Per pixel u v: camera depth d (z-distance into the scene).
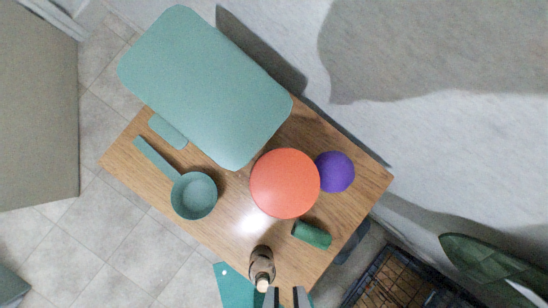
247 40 0.405
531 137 0.189
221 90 0.272
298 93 0.458
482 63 0.165
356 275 1.266
